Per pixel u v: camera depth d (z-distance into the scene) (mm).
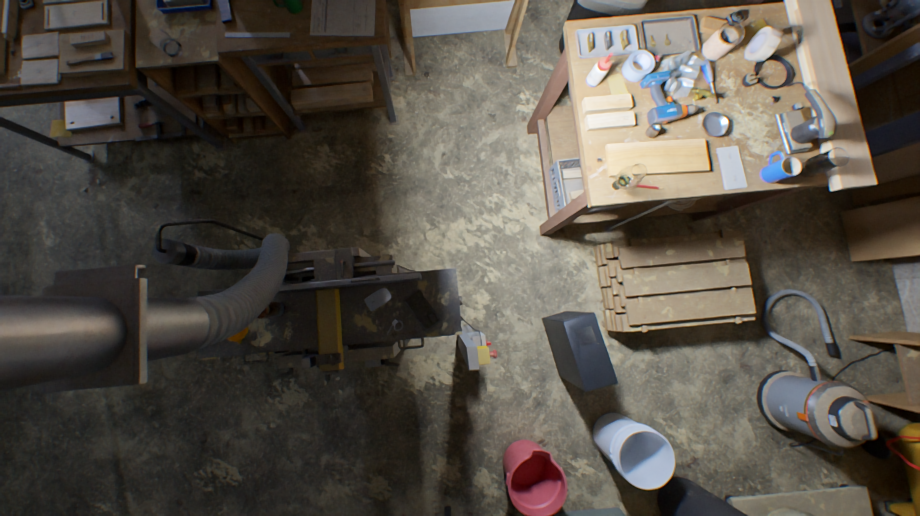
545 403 2247
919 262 2202
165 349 541
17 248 2373
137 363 460
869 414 1754
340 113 2470
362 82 2219
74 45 1628
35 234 2384
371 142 2446
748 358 2273
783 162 1453
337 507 2184
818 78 1501
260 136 2440
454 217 2384
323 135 2453
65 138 2227
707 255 2066
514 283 2333
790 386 2048
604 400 2248
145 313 475
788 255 2346
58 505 2192
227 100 2064
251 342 1452
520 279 2336
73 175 2428
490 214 2386
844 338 2285
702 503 1898
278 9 1629
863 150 1465
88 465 2217
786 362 2269
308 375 2273
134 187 2417
